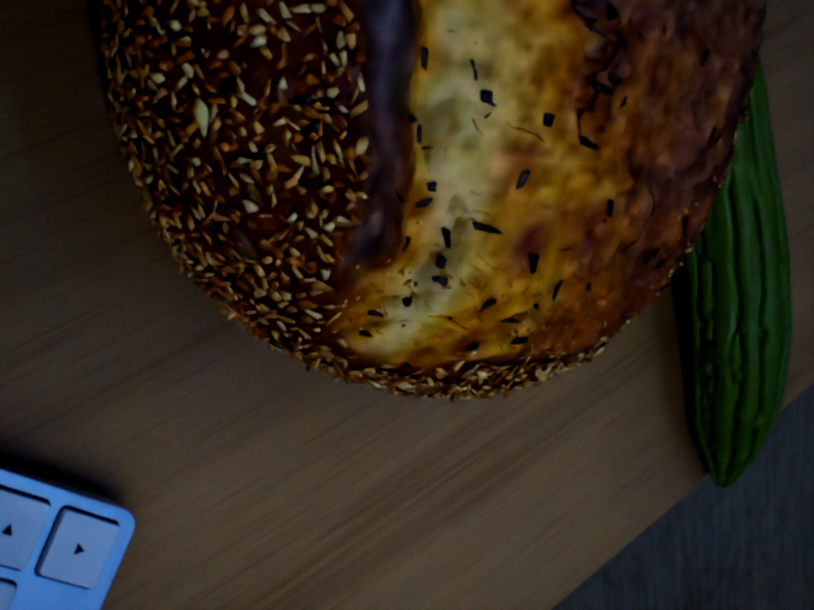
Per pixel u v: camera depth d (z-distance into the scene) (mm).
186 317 282
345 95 203
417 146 218
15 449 257
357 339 243
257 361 300
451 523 365
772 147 385
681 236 268
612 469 421
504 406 371
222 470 299
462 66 215
